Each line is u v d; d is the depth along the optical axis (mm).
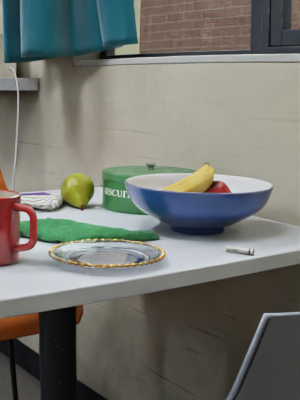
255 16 1496
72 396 1295
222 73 1469
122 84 1770
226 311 1519
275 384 584
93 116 1892
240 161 1448
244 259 1023
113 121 1816
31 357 2332
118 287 892
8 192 990
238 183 1309
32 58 1881
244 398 580
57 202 1393
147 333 1768
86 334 2018
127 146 1773
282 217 1364
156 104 1663
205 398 1599
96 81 1867
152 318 1745
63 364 1271
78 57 1968
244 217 1155
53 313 1251
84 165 1949
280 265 1070
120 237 1103
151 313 1747
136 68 1716
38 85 2136
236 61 1433
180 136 1600
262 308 1428
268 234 1205
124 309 1845
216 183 1234
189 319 1626
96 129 1885
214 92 1494
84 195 1411
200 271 972
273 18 1456
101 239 1062
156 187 1312
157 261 944
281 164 1355
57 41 1776
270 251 1075
